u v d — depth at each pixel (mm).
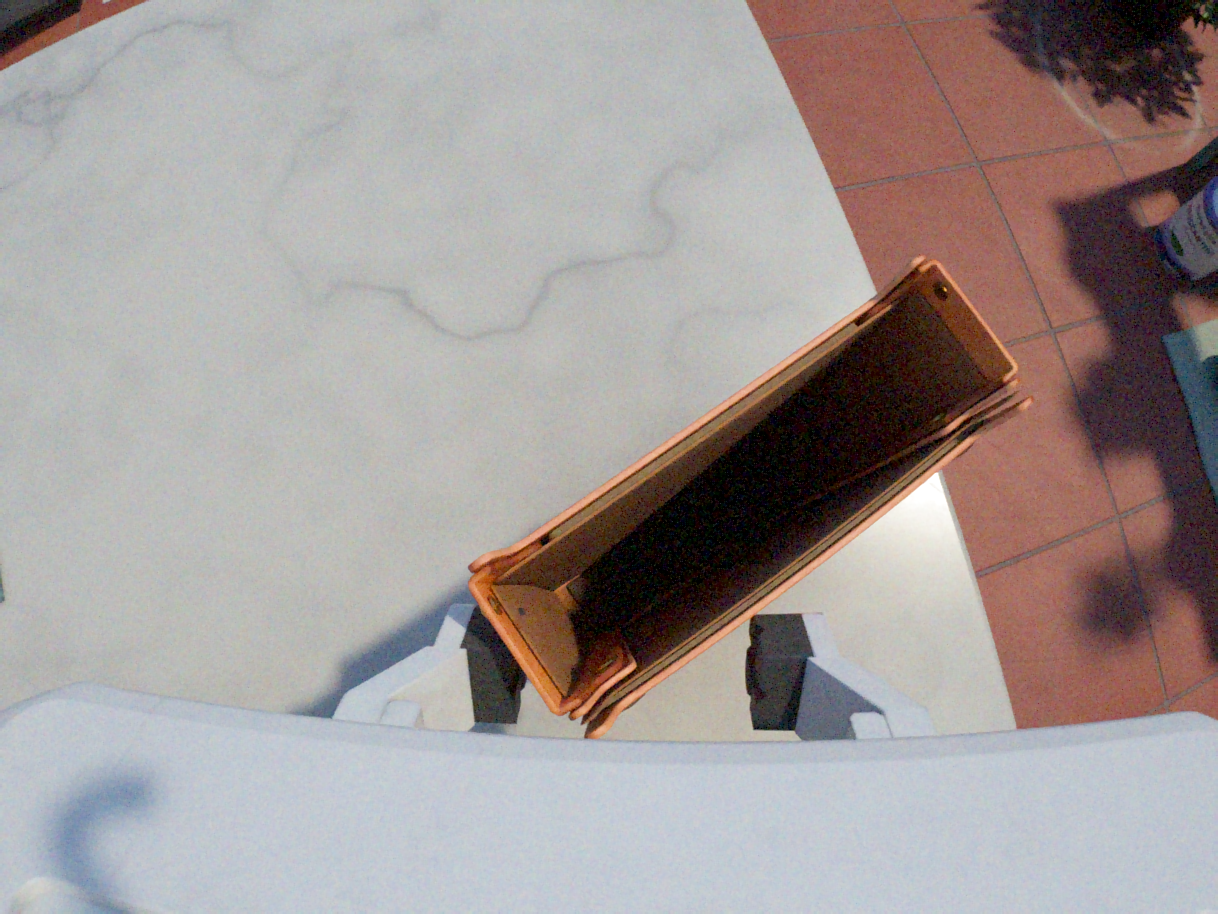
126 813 79
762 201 351
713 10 376
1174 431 1120
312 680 303
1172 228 1133
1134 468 1105
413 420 327
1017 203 1199
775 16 1270
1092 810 80
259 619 308
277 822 81
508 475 323
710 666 307
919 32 1273
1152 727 93
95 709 95
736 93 364
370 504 319
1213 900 63
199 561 313
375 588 312
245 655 305
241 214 347
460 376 331
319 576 312
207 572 312
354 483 321
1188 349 1140
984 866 75
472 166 353
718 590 190
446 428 326
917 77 1249
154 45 372
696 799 88
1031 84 1257
